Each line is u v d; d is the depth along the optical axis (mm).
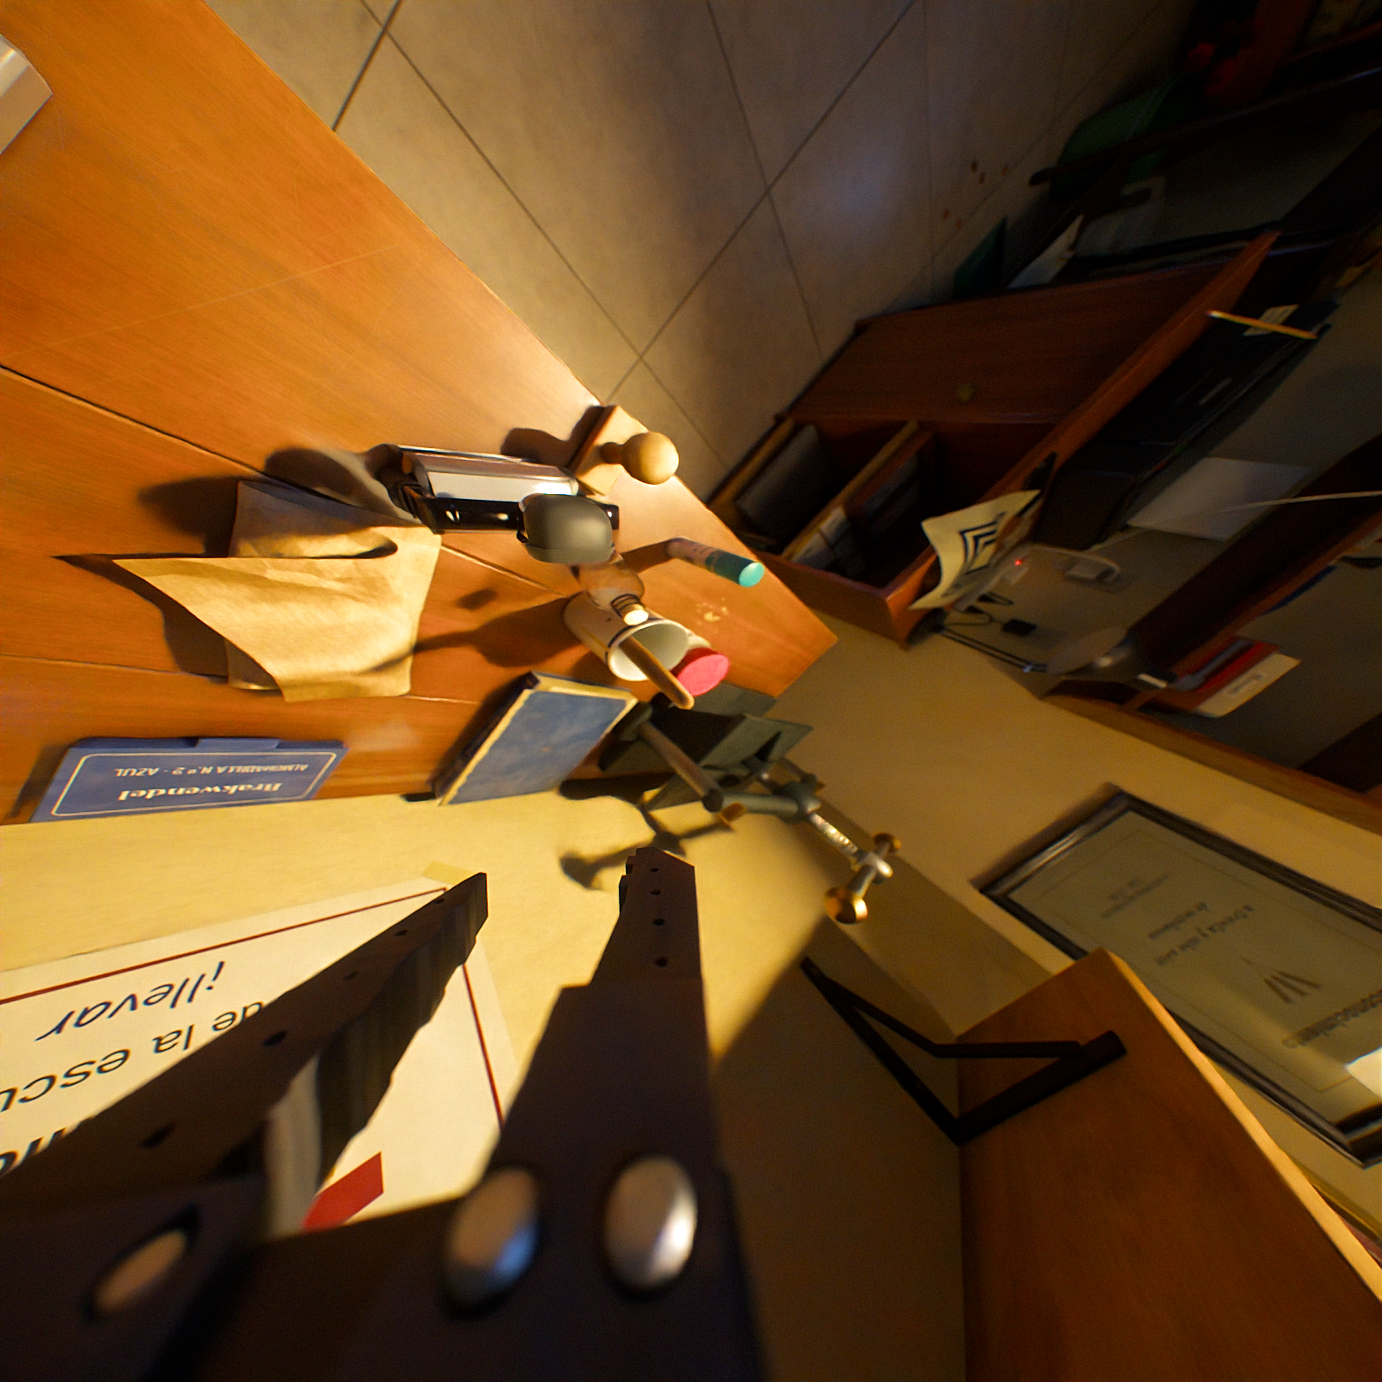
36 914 190
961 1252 250
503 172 537
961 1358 206
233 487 164
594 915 350
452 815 375
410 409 178
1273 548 753
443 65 461
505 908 314
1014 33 759
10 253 110
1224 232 927
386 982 55
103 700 188
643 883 79
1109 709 687
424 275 153
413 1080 200
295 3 395
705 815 635
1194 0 915
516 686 334
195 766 221
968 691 965
